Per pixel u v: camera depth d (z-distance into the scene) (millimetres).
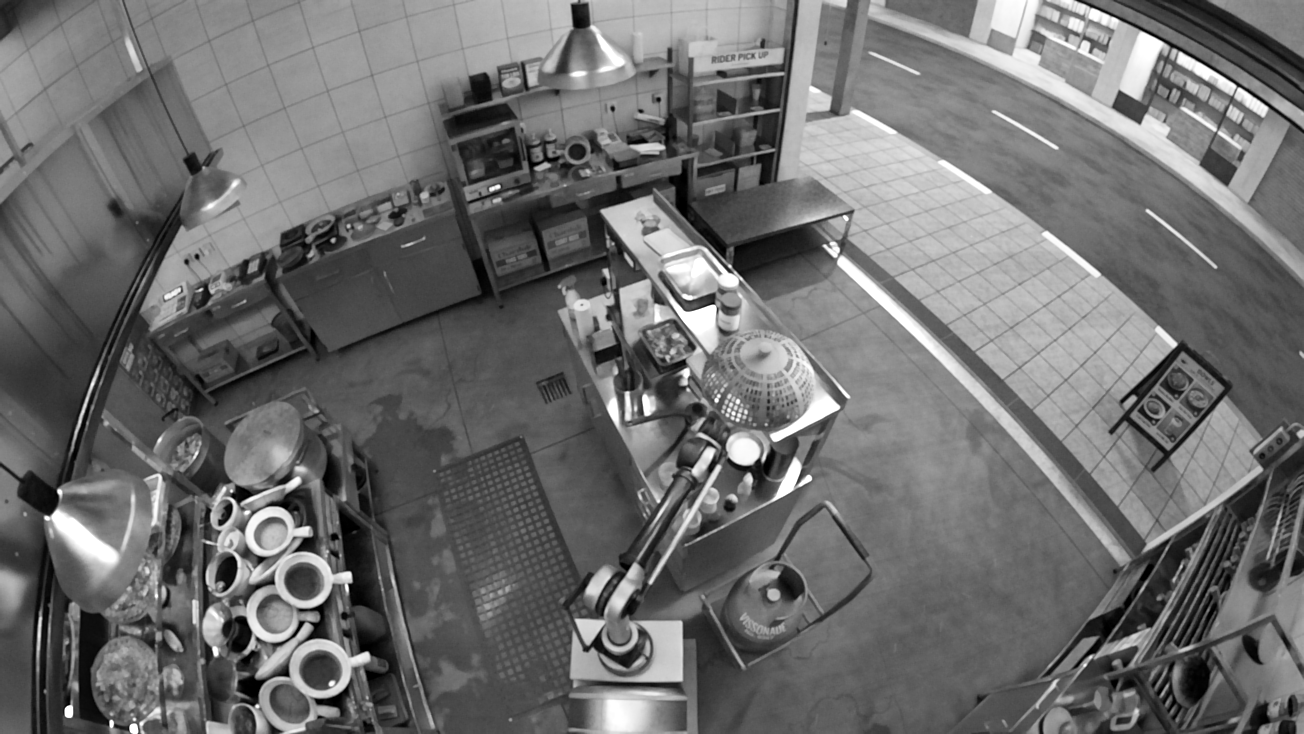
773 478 1741
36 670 235
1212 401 2054
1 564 248
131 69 1558
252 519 1573
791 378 1312
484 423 2934
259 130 2320
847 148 5379
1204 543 1305
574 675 1511
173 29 1593
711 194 4124
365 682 1448
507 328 3467
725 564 2134
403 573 2294
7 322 359
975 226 4361
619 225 1980
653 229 1957
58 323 492
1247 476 1462
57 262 500
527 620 2167
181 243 2426
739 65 3318
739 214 3598
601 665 1537
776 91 3835
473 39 2664
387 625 1895
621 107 3512
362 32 2286
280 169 2563
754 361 1335
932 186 4854
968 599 2143
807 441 2826
